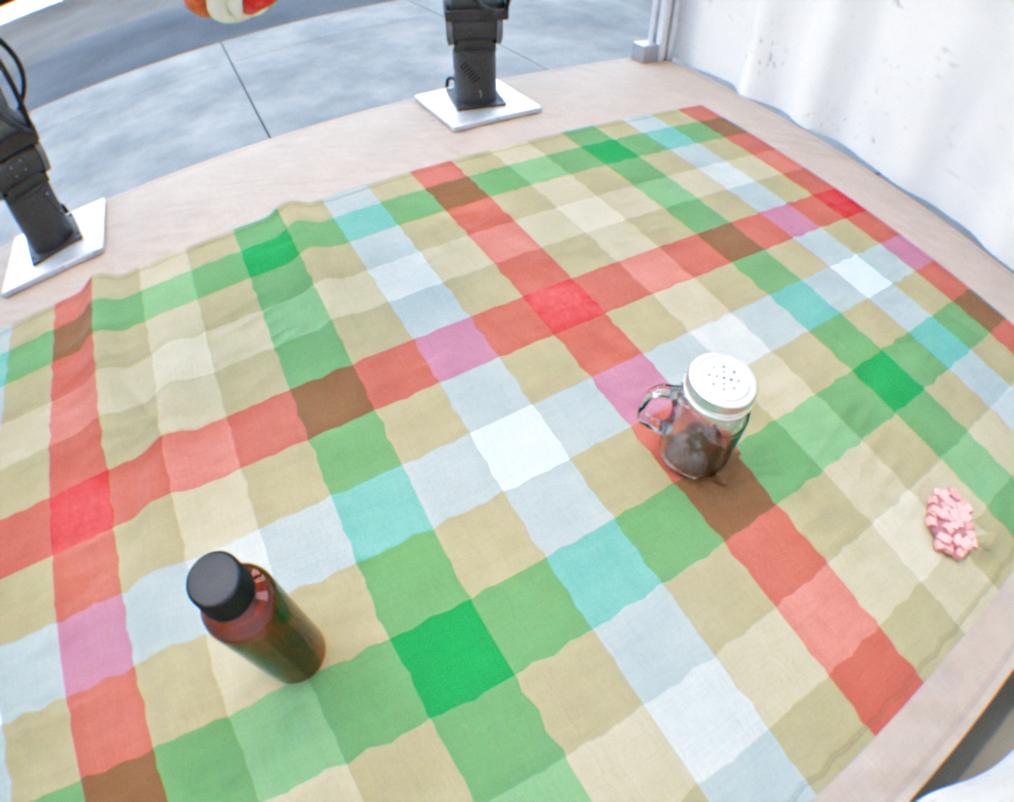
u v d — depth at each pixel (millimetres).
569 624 357
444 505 412
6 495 409
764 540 389
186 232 645
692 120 824
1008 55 508
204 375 493
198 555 383
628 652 344
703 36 935
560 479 425
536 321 530
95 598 358
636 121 812
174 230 650
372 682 333
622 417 460
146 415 462
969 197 646
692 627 352
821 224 647
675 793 288
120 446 442
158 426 444
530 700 326
